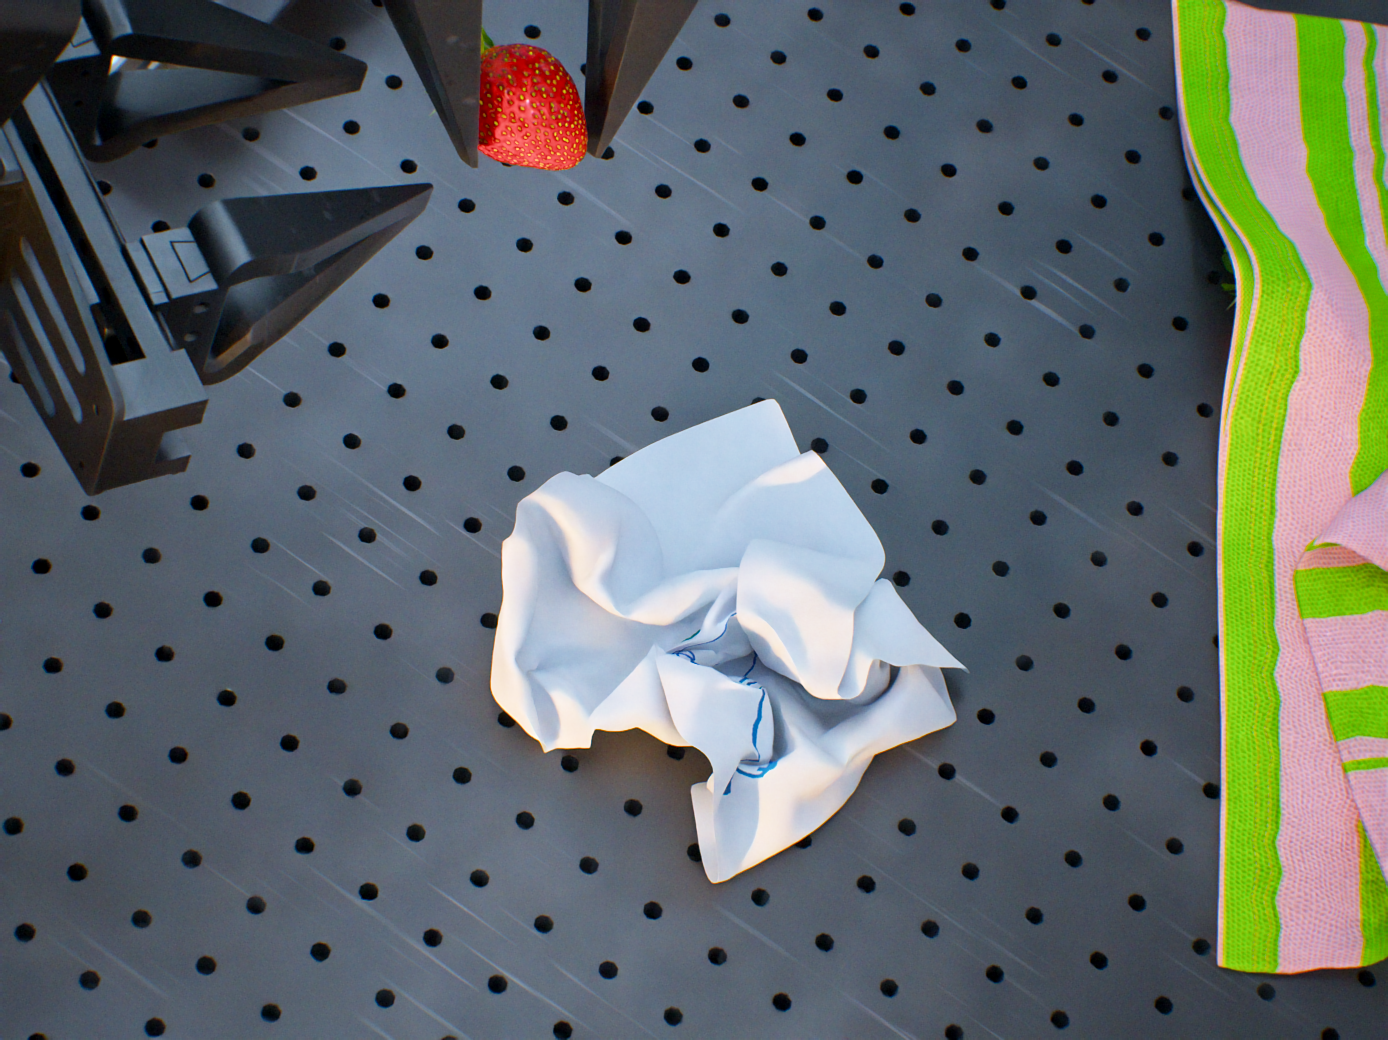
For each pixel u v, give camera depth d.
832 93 1.232
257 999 1.038
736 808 1.075
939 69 1.240
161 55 0.835
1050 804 1.113
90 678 1.077
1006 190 1.221
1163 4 1.271
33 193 0.777
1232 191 1.217
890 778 1.108
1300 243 1.198
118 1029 1.027
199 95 0.862
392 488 1.125
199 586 1.097
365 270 1.161
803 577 1.082
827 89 1.228
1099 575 1.155
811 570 1.089
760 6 1.240
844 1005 1.069
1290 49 1.268
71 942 1.037
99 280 0.797
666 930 1.071
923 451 1.166
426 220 1.174
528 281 1.170
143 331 0.787
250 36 0.850
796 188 1.206
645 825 1.086
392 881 1.063
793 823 1.078
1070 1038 1.077
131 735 1.070
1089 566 1.156
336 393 1.138
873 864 1.093
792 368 1.172
